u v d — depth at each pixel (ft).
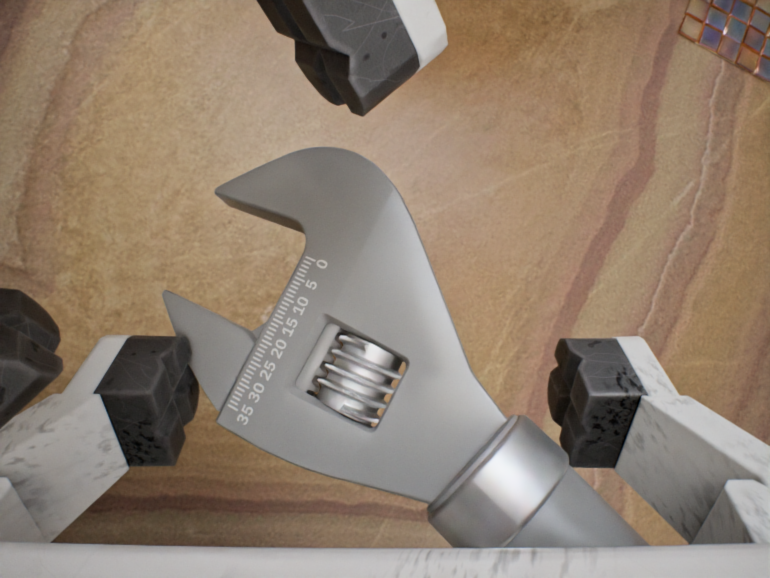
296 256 1.094
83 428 0.272
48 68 1.053
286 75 1.117
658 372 0.291
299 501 1.062
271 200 0.357
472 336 1.131
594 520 0.273
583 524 0.270
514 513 0.267
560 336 1.157
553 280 1.164
